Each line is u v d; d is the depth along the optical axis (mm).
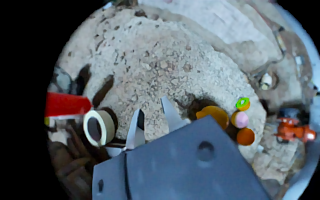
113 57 119
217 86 222
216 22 366
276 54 333
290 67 546
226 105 239
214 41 569
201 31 516
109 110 152
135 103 173
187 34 137
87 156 103
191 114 214
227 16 269
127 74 153
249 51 436
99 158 149
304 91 678
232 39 456
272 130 1556
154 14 382
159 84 181
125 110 167
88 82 109
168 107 73
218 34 477
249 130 213
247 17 198
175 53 144
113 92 149
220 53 209
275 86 1158
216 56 203
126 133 174
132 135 56
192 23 457
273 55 357
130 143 51
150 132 193
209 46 190
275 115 1519
